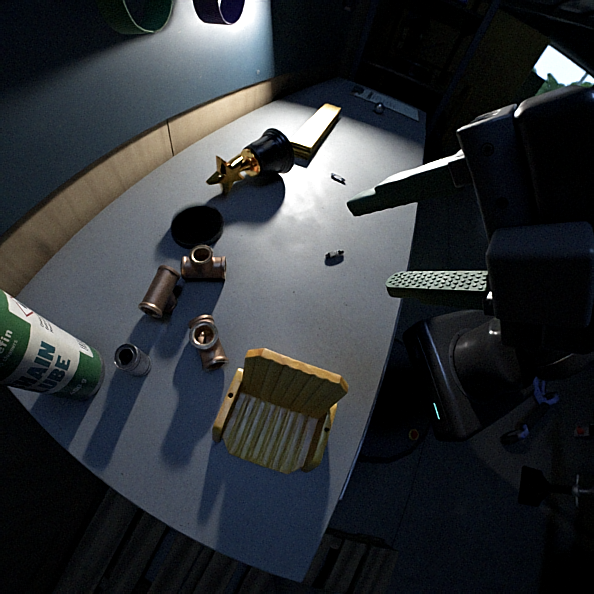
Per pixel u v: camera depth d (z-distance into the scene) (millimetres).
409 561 743
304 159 487
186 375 243
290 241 362
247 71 470
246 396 238
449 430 380
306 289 325
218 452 211
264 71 526
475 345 378
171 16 232
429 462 1010
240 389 234
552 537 794
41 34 122
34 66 135
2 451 244
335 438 238
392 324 323
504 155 61
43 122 178
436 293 140
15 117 146
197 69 346
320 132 509
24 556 286
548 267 55
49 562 373
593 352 210
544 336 86
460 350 415
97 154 273
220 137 487
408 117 841
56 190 247
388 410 885
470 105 3745
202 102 413
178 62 302
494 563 731
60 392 162
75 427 184
